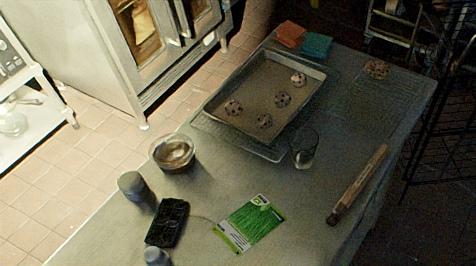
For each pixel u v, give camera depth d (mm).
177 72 2192
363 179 964
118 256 876
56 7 1614
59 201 1995
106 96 2051
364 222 1702
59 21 1689
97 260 869
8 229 1909
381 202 1748
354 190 947
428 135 1558
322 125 1083
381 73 1141
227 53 2580
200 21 2110
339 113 1107
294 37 1215
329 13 2821
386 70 1147
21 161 2109
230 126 1017
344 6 2868
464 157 2216
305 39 1210
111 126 2247
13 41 1719
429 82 1179
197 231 912
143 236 901
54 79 2295
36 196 2006
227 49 2575
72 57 1893
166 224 908
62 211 1967
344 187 984
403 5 2287
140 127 2231
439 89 1396
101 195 2019
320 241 909
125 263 868
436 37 2376
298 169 1007
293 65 1148
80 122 2254
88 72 1935
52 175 2071
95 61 1813
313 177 997
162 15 1862
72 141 2185
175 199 941
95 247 884
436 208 2043
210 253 886
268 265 876
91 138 2200
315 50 1214
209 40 2309
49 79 2415
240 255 886
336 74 1156
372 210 1733
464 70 2569
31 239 1887
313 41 1207
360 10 2852
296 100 1091
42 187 2033
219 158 1017
